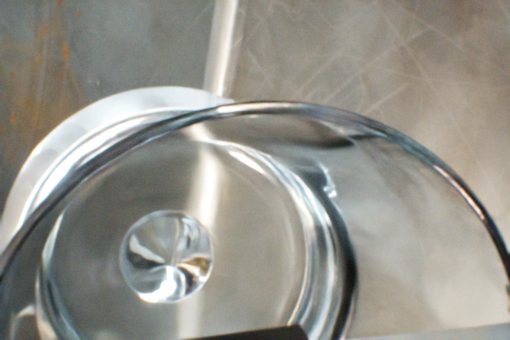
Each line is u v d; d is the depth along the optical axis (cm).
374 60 32.9
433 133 32.5
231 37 32.0
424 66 31.8
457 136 32.0
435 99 32.0
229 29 31.8
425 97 32.2
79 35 41.1
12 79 45.0
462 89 31.2
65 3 40.9
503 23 29.4
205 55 37.3
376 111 33.6
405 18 31.5
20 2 42.7
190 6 36.8
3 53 44.8
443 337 7.3
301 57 34.7
